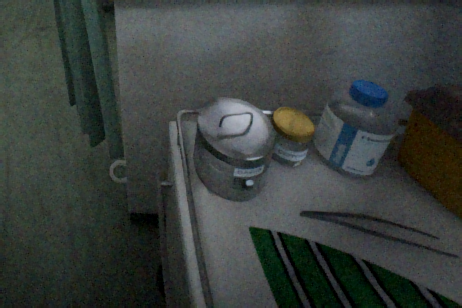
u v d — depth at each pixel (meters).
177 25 0.775
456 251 0.535
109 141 1.210
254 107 0.568
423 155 0.563
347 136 0.542
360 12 0.722
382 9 0.715
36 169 1.536
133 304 1.131
